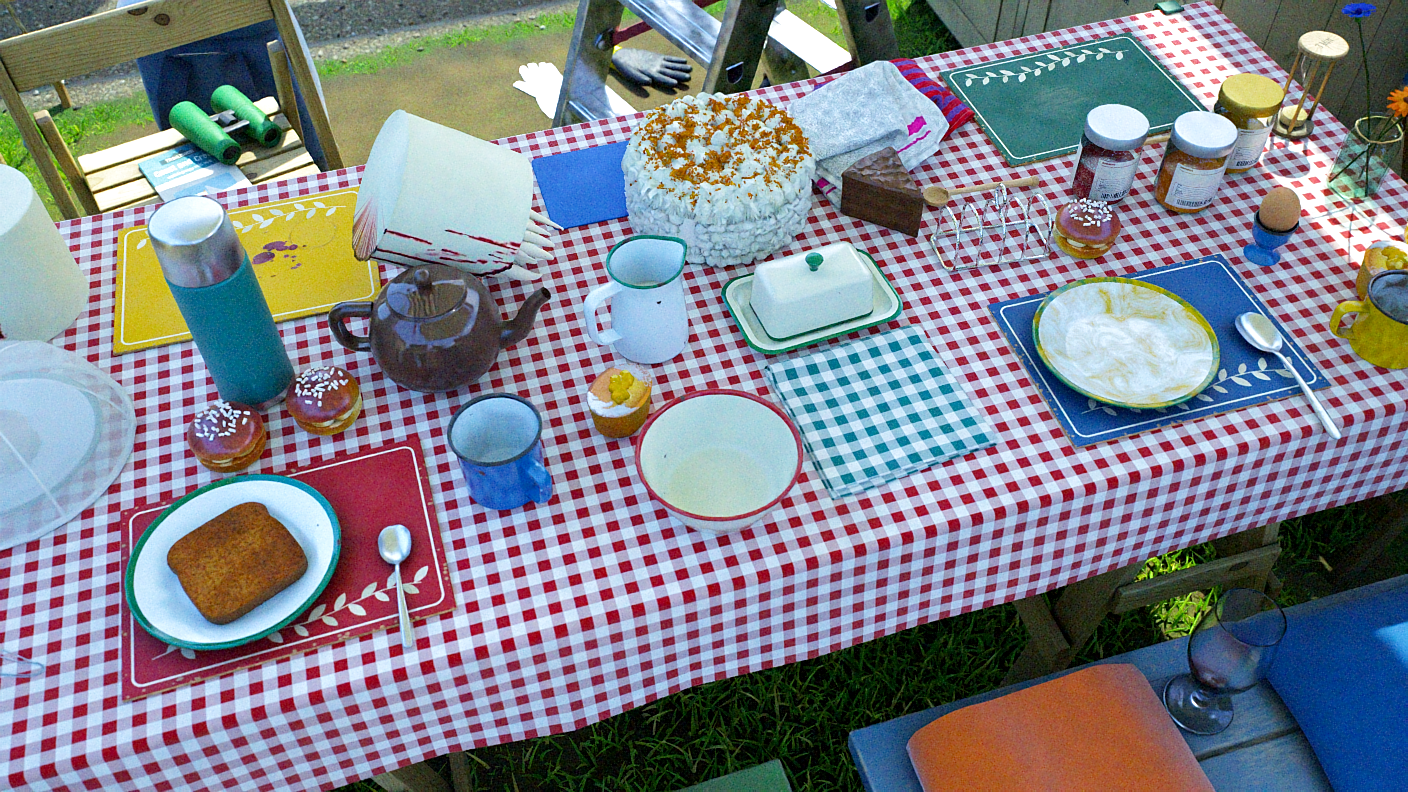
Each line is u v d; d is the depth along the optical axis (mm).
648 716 1893
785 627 1249
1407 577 1514
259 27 2344
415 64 3057
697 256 1466
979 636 1960
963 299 1430
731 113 1506
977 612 2005
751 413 1261
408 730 1180
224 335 1241
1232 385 1330
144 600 1154
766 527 1222
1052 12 2516
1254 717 1395
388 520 1228
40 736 1087
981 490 1248
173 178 2056
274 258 1486
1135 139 1453
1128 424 1296
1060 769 1299
